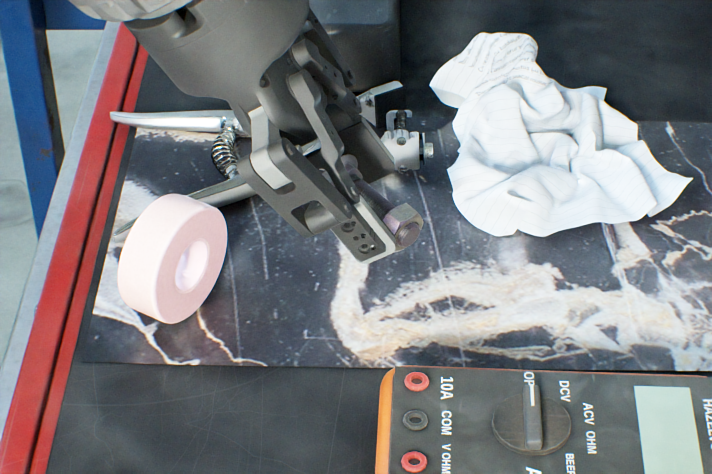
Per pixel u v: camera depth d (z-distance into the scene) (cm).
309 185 60.4
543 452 62.9
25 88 148.7
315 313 75.9
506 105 84.4
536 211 81.3
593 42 98.3
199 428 69.4
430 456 63.0
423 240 80.8
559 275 78.5
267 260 79.3
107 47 104.4
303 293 77.2
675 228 81.9
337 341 74.2
